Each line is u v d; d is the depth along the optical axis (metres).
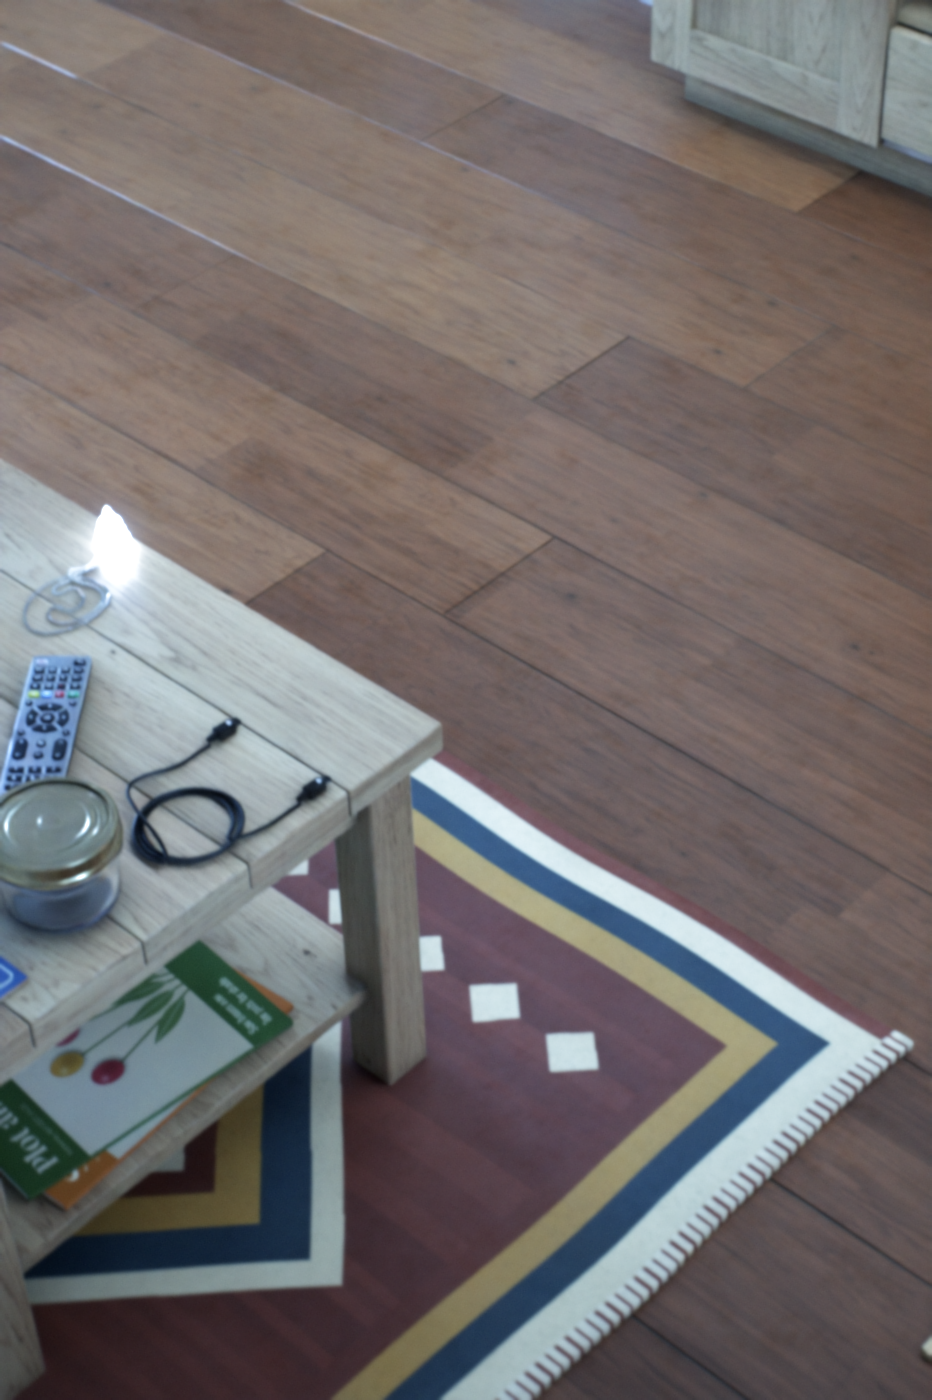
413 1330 2.136
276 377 3.237
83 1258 2.205
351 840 2.162
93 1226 2.231
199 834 2.008
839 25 3.443
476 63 3.869
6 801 1.925
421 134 3.706
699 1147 2.274
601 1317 2.140
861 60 3.436
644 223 3.501
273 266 3.440
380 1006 2.277
